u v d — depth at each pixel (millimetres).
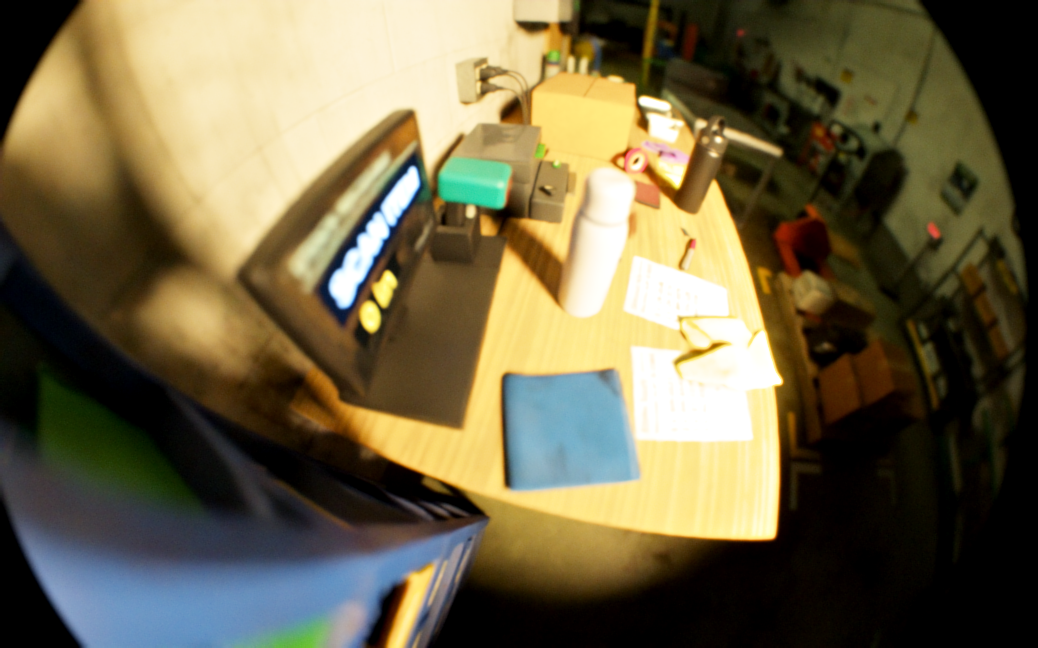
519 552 966
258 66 195
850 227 2322
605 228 332
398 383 385
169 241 180
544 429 371
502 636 765
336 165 213
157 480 101
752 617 640
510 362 433
